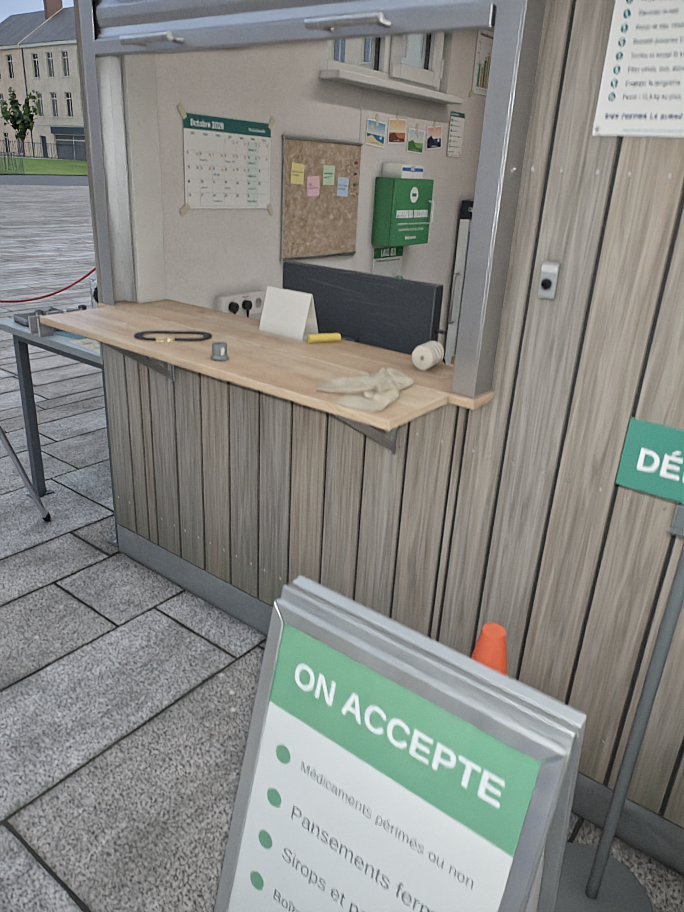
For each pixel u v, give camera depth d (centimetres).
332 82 275.6
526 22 118.4
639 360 129.2
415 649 92.6
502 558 160.2
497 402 149.7
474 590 167.7
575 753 84.6
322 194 287.7
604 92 120.0
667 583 137.9
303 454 190.7
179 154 227.8
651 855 158.1
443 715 88.8
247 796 109.1
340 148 288.7
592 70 120.5
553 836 96.9
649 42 113.9
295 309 184.2
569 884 149.1
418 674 90.5
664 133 116.2
